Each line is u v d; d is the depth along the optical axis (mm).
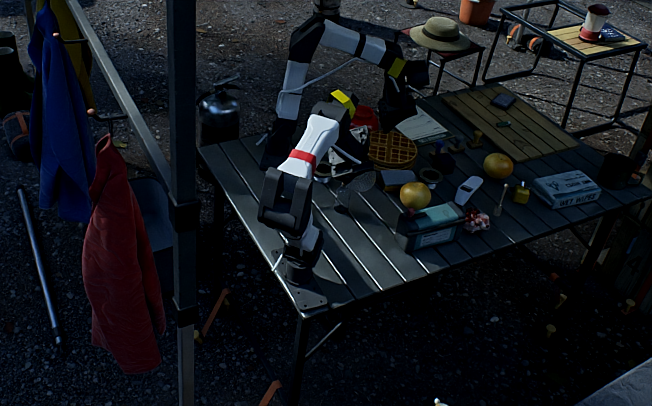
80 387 2112
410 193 1810
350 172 1545
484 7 4532
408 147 2033
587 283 2649
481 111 2285
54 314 2304
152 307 1537
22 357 2189
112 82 1370
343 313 2234
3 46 3286
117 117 1281
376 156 1982
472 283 2602
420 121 2220
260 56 4045
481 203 1892
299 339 1661
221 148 2034
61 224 2716
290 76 1849
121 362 1576
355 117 2114
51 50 1845
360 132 1570
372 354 2288
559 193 1884
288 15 4580
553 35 3414
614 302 2573
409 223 1661
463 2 4596
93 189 1343
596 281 2658
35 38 1870
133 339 1533
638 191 1991
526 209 1884
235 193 1854
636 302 2538
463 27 4614
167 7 880
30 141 2007
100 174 1332
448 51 3328
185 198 1045
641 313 2531
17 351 2203
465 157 2076
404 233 1680
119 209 1361
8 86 3218
